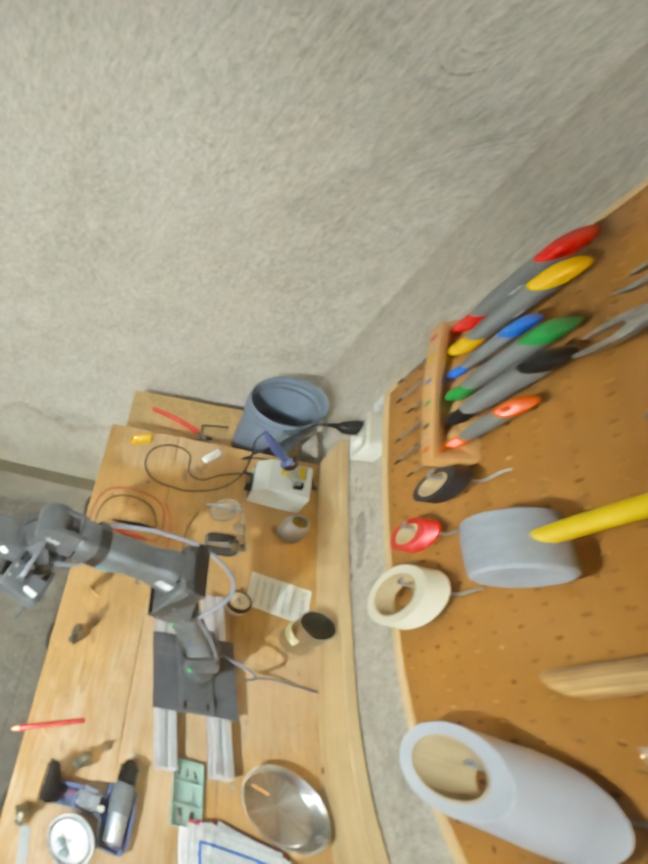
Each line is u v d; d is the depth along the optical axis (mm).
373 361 1455
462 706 820
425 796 741
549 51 1289
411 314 1396
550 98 1322
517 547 740
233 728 1115
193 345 1757
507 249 1231
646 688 660
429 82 1297
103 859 994
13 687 2076
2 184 1536
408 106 1313
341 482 1327
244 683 1165
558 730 734
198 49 1289
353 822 964
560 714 736
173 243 1522
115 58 1320
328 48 1273
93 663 1194
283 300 1571
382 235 1440
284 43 1273
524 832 678
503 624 806
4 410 2295
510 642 793
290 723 1119
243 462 1498
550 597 777
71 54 1335
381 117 1320
